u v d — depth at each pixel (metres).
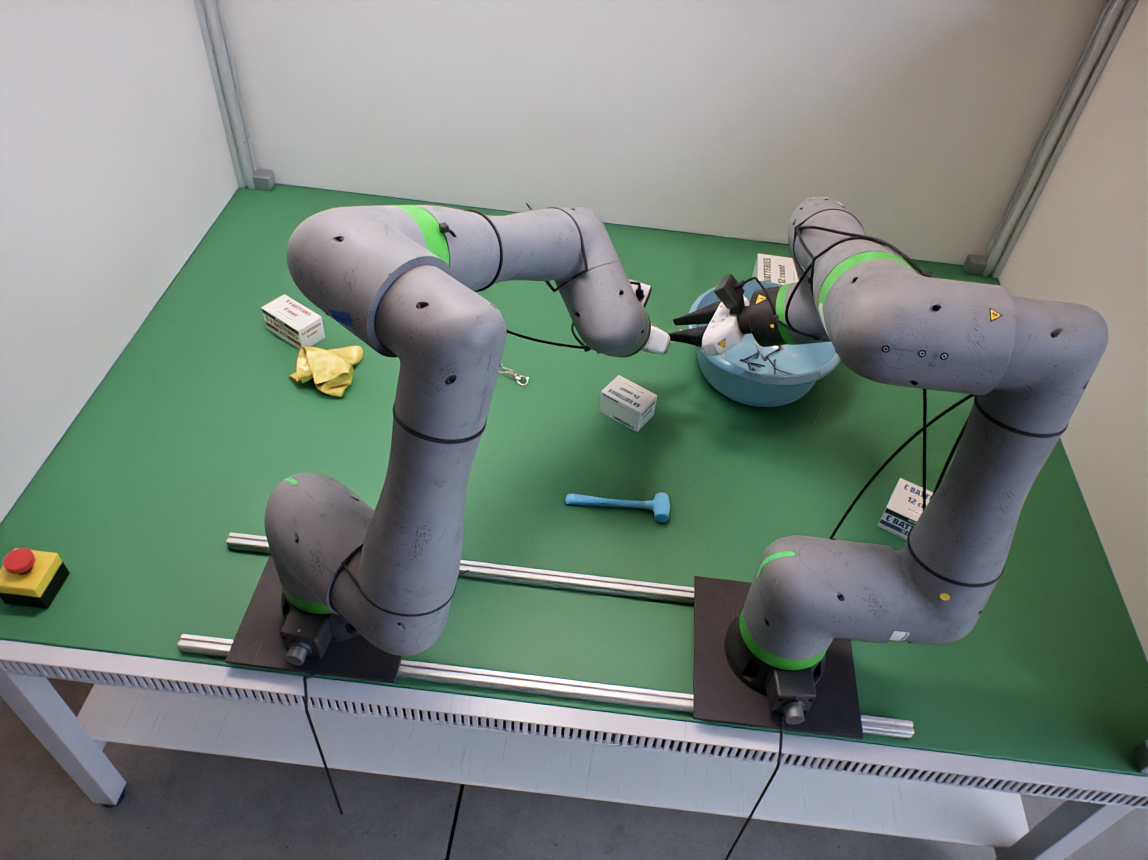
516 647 1.361
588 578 1.436
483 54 1.921
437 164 2.124
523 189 2.153
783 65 1.883
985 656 1.419
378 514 1.038
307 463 1.581
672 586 1.438
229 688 1.289
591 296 1.287
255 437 1.614
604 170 2.097
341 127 2.076
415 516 1.007
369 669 1.287
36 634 1.310
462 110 2.019
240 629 1.314
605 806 1.912
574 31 1.869
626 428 1.708
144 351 1.746
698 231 2.196
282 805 1.858
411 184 2.170
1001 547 1.104
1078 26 1.776
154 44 1.723
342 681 1.302
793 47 1.854
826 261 1.105
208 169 2.006
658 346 1.518
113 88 1.606
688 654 1.377
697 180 2.095
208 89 1.961
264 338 1.801
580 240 1.269
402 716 1.307
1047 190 1.970
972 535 1.093
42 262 1.466
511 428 1.683
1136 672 1.422
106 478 1.521
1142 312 1.564
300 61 1.968
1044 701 1.371
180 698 1.757
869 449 1.723
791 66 1.883
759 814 1.692
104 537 1.438
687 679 1.347
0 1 1.300
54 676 1.310
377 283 0.906
